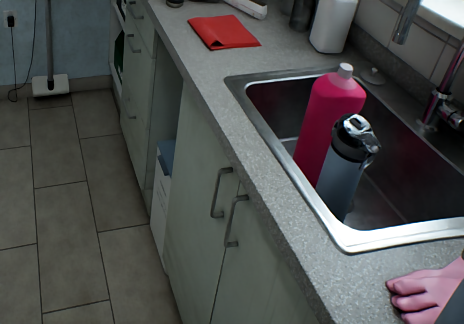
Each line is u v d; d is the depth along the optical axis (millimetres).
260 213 931
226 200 1150
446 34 1123
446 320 587
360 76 1274
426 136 1084
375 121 1212
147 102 1822
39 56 2732
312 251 827
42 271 1894
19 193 2218
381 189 1198
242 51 1370
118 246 1999
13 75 2755
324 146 1120
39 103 2786
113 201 2196
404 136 1126
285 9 1563
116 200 2201
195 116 1316
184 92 1392
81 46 2762
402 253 831
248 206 1038
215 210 1223
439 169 1042
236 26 1481
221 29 1466
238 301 1127
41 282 1856
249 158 1008
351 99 1052
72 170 2348
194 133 1333
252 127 1092
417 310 741
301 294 857
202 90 1206
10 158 2404
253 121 1104
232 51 1368
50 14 2516
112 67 2792
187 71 1280
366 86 1242
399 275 796
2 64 2704
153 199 1989
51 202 2179
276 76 1264
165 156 1909
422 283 768
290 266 838
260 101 1271
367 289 772
